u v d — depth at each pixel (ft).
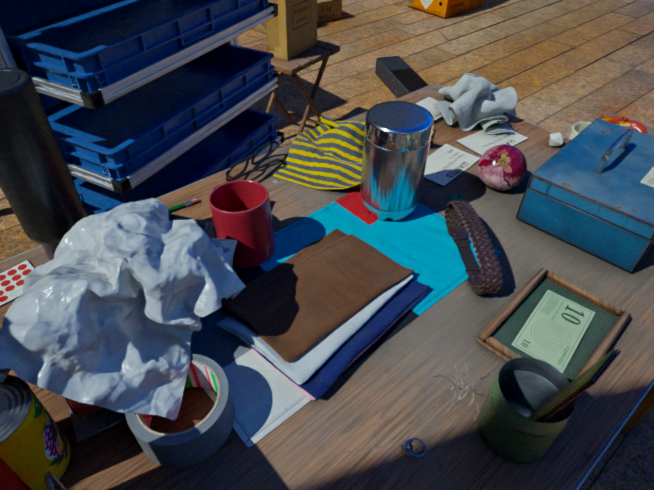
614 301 2.141
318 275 2.143
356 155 2.912
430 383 1.815
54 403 1.730
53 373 1.393
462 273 2.248
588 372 1.333
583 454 1.628
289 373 1.782
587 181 2.320
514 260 2.325
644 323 2.052
